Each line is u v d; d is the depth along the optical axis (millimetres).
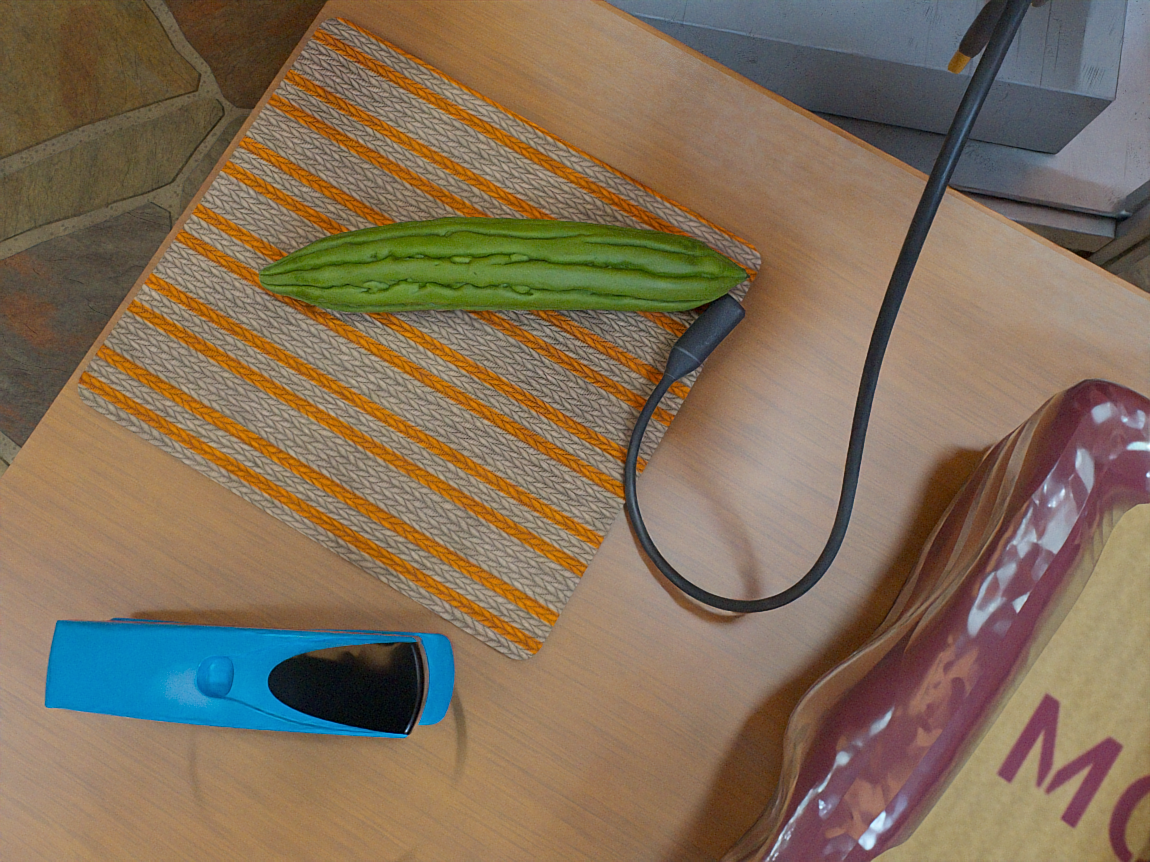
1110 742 323
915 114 905
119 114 1089
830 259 440
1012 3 224
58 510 420
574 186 440
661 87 452
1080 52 835
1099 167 927
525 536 416
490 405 424
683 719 409
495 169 441
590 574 417
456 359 427
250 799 402
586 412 424
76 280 1057
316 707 353
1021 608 325
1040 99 847
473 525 416
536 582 413
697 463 425
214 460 420
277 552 418
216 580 416
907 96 880
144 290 431
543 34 455
